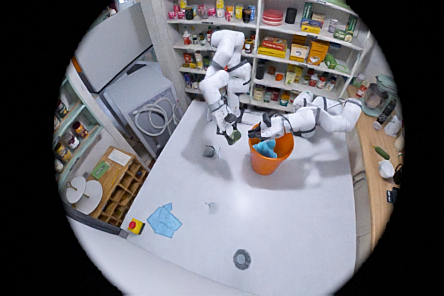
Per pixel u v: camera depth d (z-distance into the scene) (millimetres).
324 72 1689
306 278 710
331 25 1268
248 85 1090
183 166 1098
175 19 1558
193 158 1133
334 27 1271
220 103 709
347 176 1022
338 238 808
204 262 773
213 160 1121
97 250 379
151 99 1572
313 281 697
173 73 1956
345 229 831
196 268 757
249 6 1368
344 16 1245
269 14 1303
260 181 1025
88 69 1432
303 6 1330
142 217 903
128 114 1460
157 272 490
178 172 1072
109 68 1690
